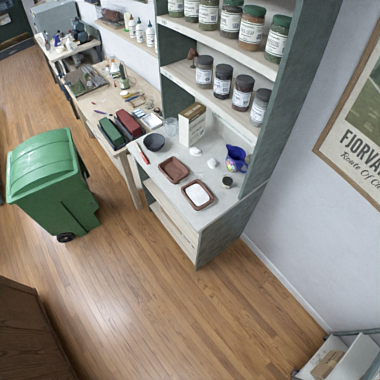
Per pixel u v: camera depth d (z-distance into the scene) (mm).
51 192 1350
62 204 1493
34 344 1073
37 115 2844
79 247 1851
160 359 1408
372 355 974
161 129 1402
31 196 1268
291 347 1442
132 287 1692
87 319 1535
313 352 1408
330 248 1092
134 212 2051
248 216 1552
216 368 1379
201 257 1509
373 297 951
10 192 1239
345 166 798
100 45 2324
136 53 1733
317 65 658
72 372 1214
